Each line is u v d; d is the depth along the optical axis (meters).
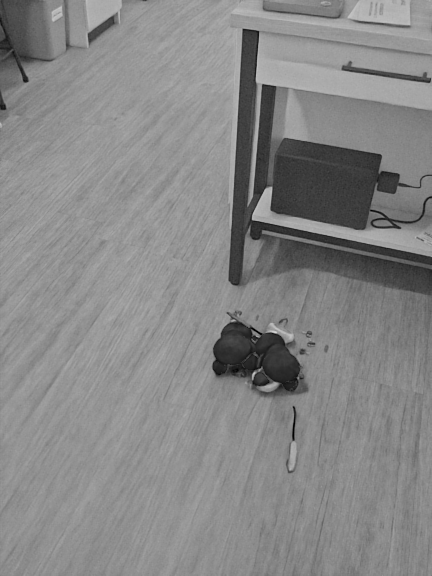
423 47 1.284
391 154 1.790
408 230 1.799
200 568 1.246
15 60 3.160
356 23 1.333
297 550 1.280
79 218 2.140
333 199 1.749
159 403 1.553
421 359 1.692
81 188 2.282
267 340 1.599
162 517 1.325
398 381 1.630
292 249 2.044
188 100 2.868
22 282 1.881
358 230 1.792
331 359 1.682
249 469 1.419
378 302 1.861
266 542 1.291
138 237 2.068
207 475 1.404
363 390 1.604
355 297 1.874
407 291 1.902
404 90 1.379
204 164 2.438
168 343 1.708
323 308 1.833
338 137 1.807
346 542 1.296
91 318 1.773
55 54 3.169
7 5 3.027
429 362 1.684
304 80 1.434
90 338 1.714
